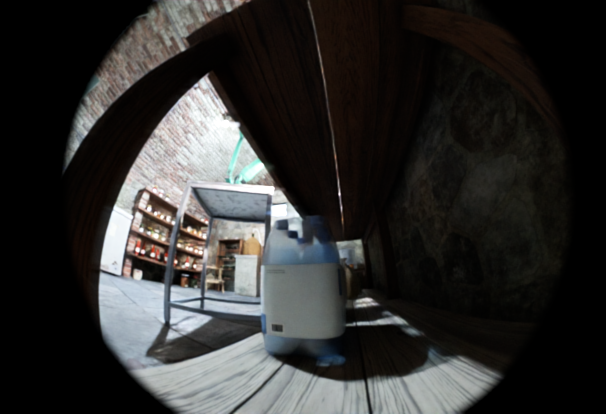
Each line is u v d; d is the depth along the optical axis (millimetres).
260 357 212
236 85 366
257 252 2977
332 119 529
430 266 540
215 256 3407
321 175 821
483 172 253
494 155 211
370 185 928
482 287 244
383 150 672
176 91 148
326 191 964
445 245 437
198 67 180
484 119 210
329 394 110
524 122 110
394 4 180
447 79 279
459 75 231
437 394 58
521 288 120
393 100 452
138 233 1475
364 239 1903
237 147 1112
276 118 509
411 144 620
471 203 308
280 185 719
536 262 98
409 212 754
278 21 235
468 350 109
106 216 65
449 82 277
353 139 615
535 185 113
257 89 403
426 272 571
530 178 123
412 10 158
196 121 1930
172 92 141
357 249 3016
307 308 264
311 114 506
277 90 416
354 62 347
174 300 565
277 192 3953
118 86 729
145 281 1389
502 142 178
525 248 132
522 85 54
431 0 135
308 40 290
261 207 1197
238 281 2589
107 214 67
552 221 74
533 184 117
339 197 1038
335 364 195
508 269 169
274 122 523
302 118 519
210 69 212
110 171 71
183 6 479
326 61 346
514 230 167
